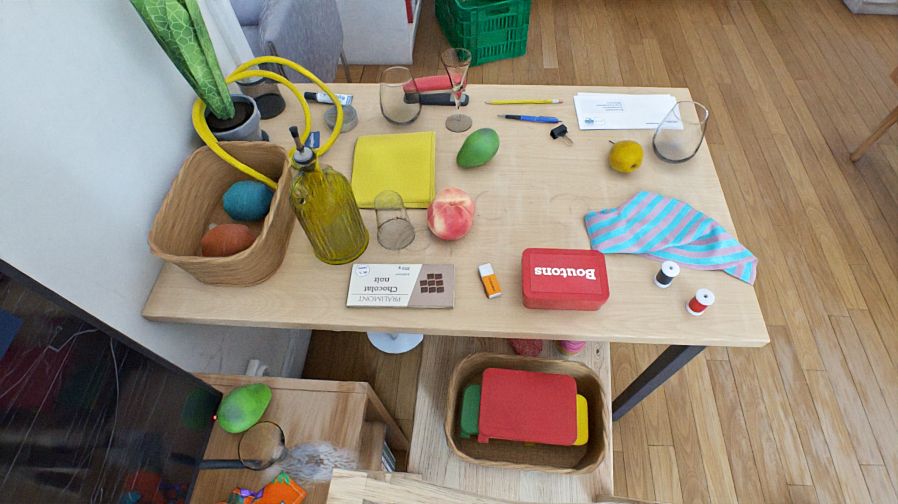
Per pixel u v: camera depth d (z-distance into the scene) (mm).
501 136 969
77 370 449
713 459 1291
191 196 823
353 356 1493
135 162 749
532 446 901
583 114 993
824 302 1537
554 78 2210
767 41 2326
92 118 660
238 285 790
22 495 392
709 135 1975
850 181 1815
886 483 1237
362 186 893
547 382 838
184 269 742
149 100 774
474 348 1019
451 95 1031
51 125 595
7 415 379
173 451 600
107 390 488
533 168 917
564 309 742
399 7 2052
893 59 2227
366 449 927
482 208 868
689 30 2393
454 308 759
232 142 830
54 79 595
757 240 1680
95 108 664
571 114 998
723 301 749
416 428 931
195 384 646
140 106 754
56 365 425
